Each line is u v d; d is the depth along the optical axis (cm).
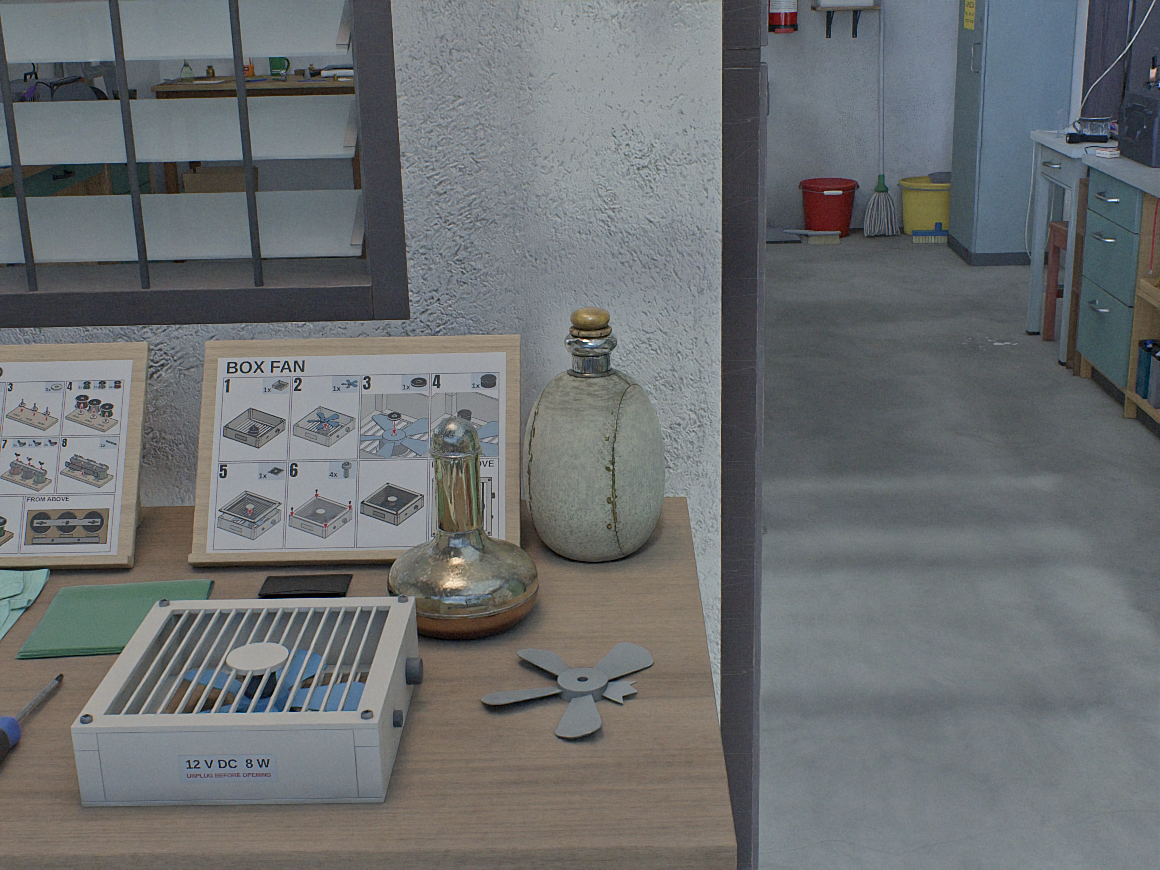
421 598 133.6
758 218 163.1
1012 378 517.0
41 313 167.4
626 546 150.0
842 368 534.3
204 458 155.7
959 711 296.3
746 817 185.4
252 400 157.4
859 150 778.6
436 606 133.1
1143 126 462.9
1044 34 661.7
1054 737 285.8
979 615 337.8
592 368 147.7
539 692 124.2
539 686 126.9
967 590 350.9
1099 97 648.7
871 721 293.4
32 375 158.9
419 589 133.9
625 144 160.8
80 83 528.1
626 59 158.2
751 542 174.4
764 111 163.8
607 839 105.0
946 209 758.2
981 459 438.1
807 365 539.3
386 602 128.1
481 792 111.2
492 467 154.6
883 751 282.5
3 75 159.9
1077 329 513.2
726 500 172.9
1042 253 562.2
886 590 352.0
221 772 109.6
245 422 156.7
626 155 161.2
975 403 490.5
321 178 787.0
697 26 157.1
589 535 148.0
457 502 135.0
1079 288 514.6
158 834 107.0
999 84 668.4
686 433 170.5
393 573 137.3
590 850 104.2
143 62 744.9
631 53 158.0
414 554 138.3
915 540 380.7
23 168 434.4
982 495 410.0
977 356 545.0
